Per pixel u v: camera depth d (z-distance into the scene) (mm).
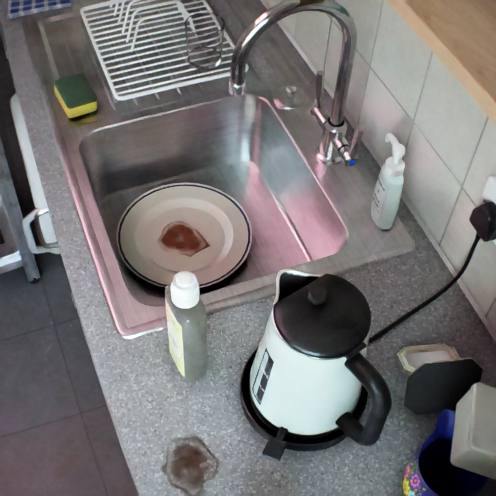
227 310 1125
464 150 1061
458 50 774
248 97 1428
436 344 1095
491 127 979
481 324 1131
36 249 1819
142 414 1013
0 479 1838
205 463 974
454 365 992
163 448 985
